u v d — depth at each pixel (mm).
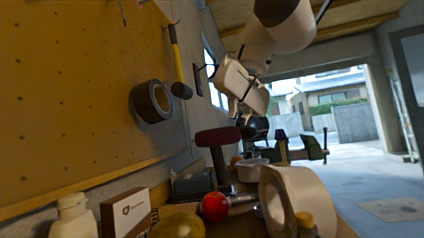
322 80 14411
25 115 235
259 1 355
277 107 13049
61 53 297
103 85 373
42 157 246
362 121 5841
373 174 2808
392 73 3567
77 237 210
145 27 587
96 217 334
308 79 14901
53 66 281
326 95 12836
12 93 226
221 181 534
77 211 219
